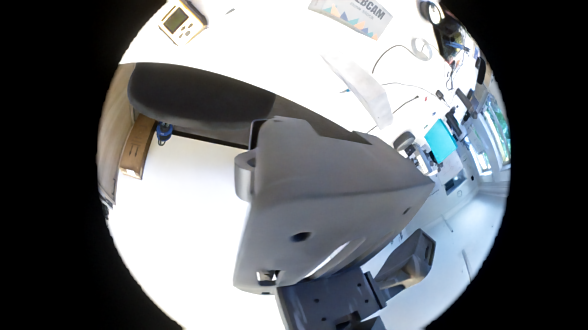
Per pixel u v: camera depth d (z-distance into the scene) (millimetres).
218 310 391
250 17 138
